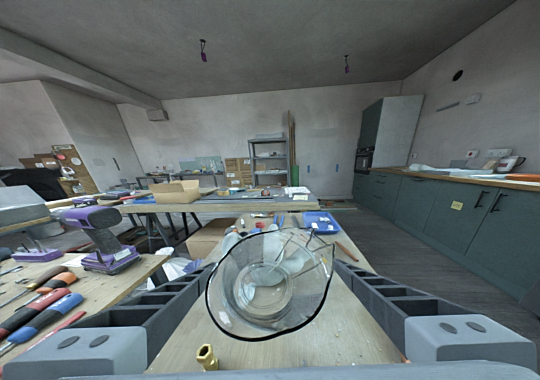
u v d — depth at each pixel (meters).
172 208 1.134
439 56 1.935
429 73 2.077
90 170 2.603
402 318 0.062
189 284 0.092
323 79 2.420
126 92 2.325
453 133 1.800
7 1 1.118
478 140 1.566
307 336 0.305
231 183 3.282
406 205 1.803
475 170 1.354
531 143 1.225
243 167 3.261
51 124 2.324
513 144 1.323
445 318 0.060
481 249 1.104
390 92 2.624
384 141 2.407
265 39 1.572
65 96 2.337
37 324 0.272
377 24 1.451
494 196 1.025
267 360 0.271
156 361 0.277
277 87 2.619
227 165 3.276
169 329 0.072
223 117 2.970
